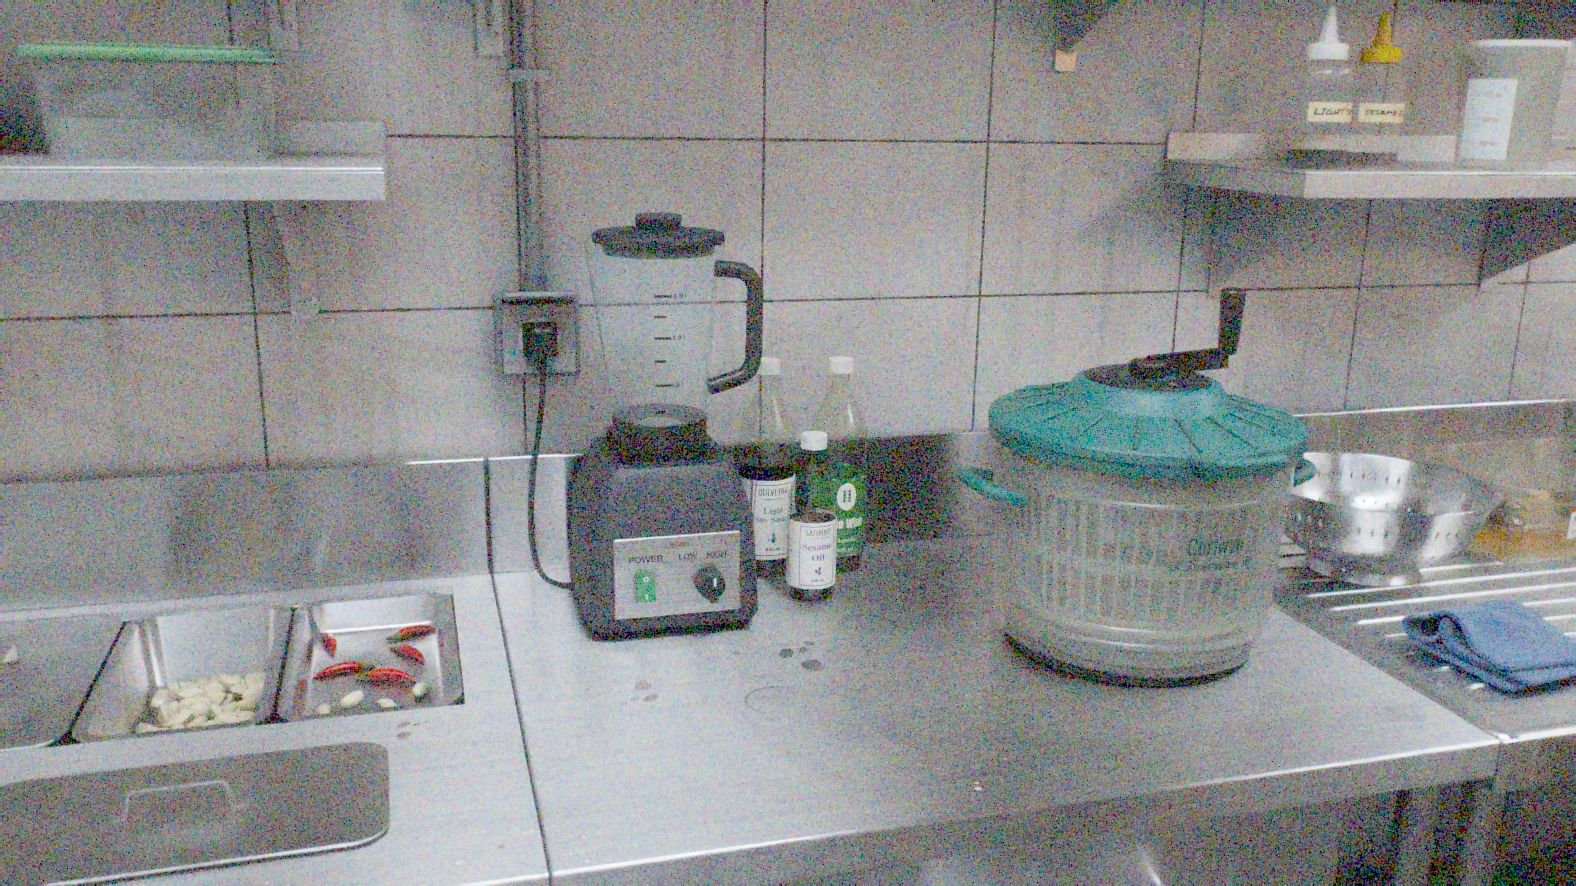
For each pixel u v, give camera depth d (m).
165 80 1.433
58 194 1.164
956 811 1.118
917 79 1.666
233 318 1.512
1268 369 1.920
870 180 1.682
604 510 1.420
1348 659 1.442
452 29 1.500
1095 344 1.830
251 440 1.550
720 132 1.614
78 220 1.443
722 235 1.436
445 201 1.544
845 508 1.639
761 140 1.630
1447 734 1.274
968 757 1.211
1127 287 1.822
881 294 1.724
